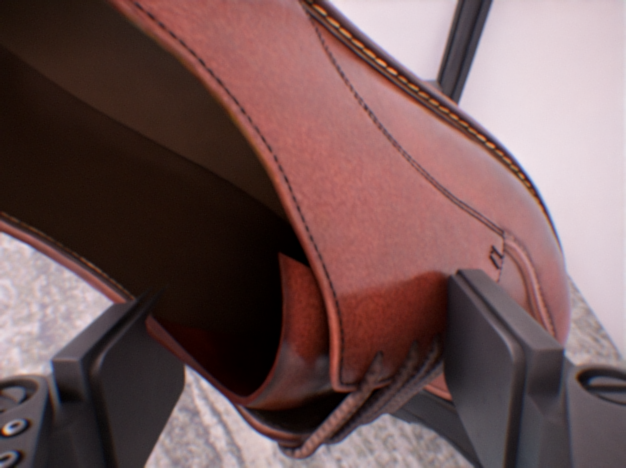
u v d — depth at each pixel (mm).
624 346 479
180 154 142
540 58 573
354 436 419
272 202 166
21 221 86
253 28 79
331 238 77
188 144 140
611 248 485
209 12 72
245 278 131
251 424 88
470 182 127
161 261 108
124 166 124
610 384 62
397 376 94
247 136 70
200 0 71
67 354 71
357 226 83
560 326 180
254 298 127
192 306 104
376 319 84
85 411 70
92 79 121
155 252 108
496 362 76
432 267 100
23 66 115
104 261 94
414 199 100
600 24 474
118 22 111
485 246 122
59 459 66
